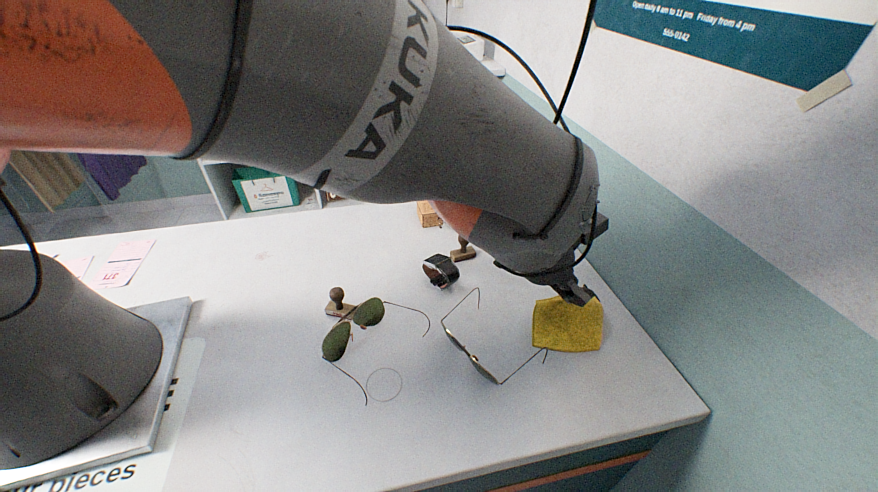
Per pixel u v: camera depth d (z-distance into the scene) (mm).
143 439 476
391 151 203
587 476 680
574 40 713
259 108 151
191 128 144
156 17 111
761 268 429
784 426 428
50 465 453
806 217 378
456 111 213
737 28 418
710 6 444
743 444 481
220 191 2241
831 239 360
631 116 595
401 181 224
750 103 416
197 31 120
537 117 255
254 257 777
